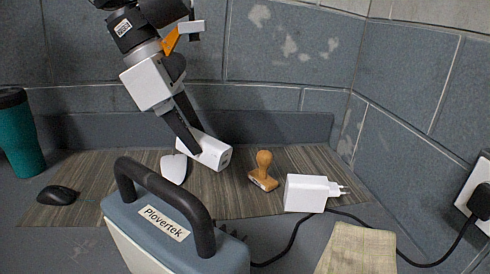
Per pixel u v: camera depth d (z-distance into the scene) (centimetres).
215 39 47.1
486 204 23.2
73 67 38.0
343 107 67.2
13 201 27.0
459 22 32.4
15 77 33.1
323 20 52.7
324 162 58.0
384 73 51.8
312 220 40.3
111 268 24.3
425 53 40.2
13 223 23.8
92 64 39.5
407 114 45.9
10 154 28.8
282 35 51.6
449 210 36.3
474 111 31.8
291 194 38.5
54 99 39.0
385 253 33.8
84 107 42.8
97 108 44.1
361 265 31.9
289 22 50.5
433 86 39.2
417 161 43.7
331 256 33.0
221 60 49.8
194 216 12.6
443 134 37.8
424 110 41.6
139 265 16.8
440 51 36.9
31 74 34.5
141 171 13.9
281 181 48.4
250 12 46.6
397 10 45.6
